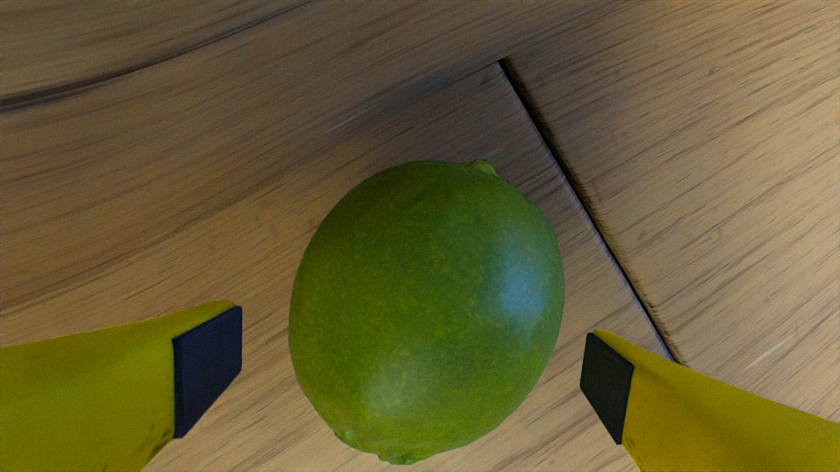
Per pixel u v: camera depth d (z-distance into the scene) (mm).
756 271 184
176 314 65
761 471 52
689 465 64
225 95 85
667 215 173
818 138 194
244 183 122
